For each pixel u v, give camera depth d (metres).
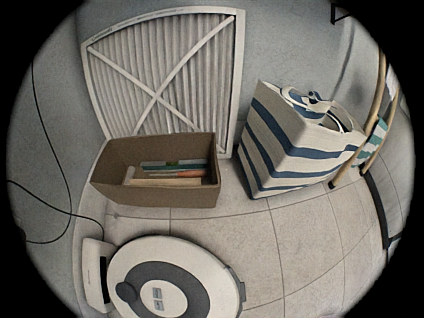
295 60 0.256
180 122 0.366
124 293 0.124
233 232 0.324
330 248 0.246
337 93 0.318
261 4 0.127
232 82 0.295
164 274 0.183
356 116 0.396
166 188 0.249
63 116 0.169
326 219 0.318
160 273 0.183
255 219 0.346
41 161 0.106
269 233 0.316
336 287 0.127
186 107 0.337
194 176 0.409
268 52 0.251
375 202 0.286
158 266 0.193
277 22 0.166
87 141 0.284
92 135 0.307
